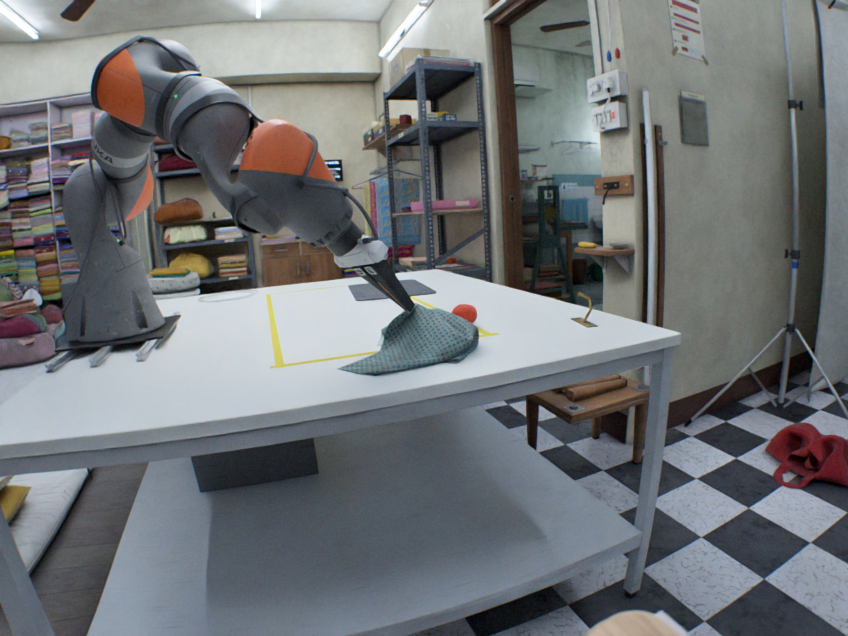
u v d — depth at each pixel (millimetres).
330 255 4590
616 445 1854
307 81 4602
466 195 3051
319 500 1225
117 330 1009
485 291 1521
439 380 739
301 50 4242
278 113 4580
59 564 1137
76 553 1199
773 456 1541
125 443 578
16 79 3322
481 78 2633
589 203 6023
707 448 1721
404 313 899
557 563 927
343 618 805
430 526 1098
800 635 801
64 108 3784
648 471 966
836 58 1669
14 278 3600
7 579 540
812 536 1087
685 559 1137
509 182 2671
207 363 888
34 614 568
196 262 4222
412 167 4000
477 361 821
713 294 1903
